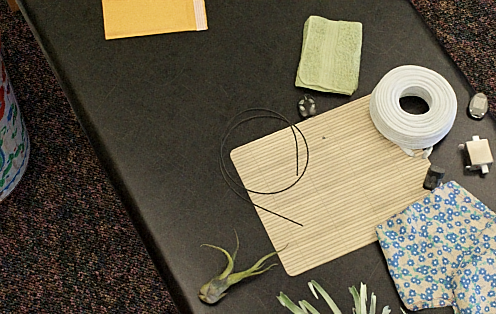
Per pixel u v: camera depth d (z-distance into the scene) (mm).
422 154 2139
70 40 2261
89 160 2977
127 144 2154
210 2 2300
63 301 2799
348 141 2151
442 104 2129
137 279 2825
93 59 2240
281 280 2027
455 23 3171
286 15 2286
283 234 2064
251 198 2097
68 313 2785
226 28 2272
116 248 2863
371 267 2039
